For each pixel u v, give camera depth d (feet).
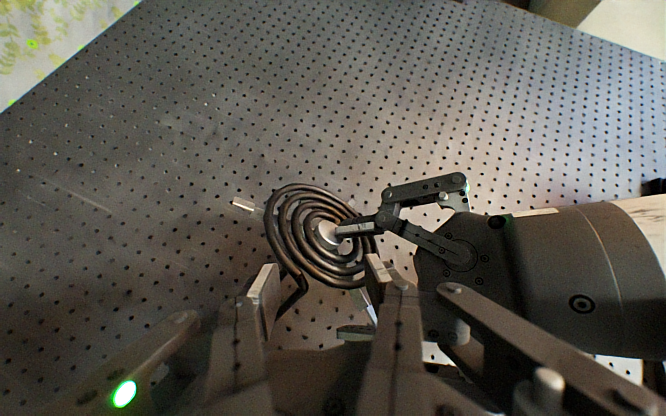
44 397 0.979
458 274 0.494
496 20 2.030
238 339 0.220
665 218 0.328
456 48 1.875
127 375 0.209
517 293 0.392
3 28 1.279
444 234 0.525
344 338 0.588
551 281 0.356
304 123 1.529
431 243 0.516
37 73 1.462
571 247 0.357
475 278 0.478
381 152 1.499
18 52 1.360
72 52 1.565
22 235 1.180
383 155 1.493
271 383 0.194
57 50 1.498
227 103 1.536
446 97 1.694
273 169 1.403
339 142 1.500
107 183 1.300
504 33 1.980
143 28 1.699
